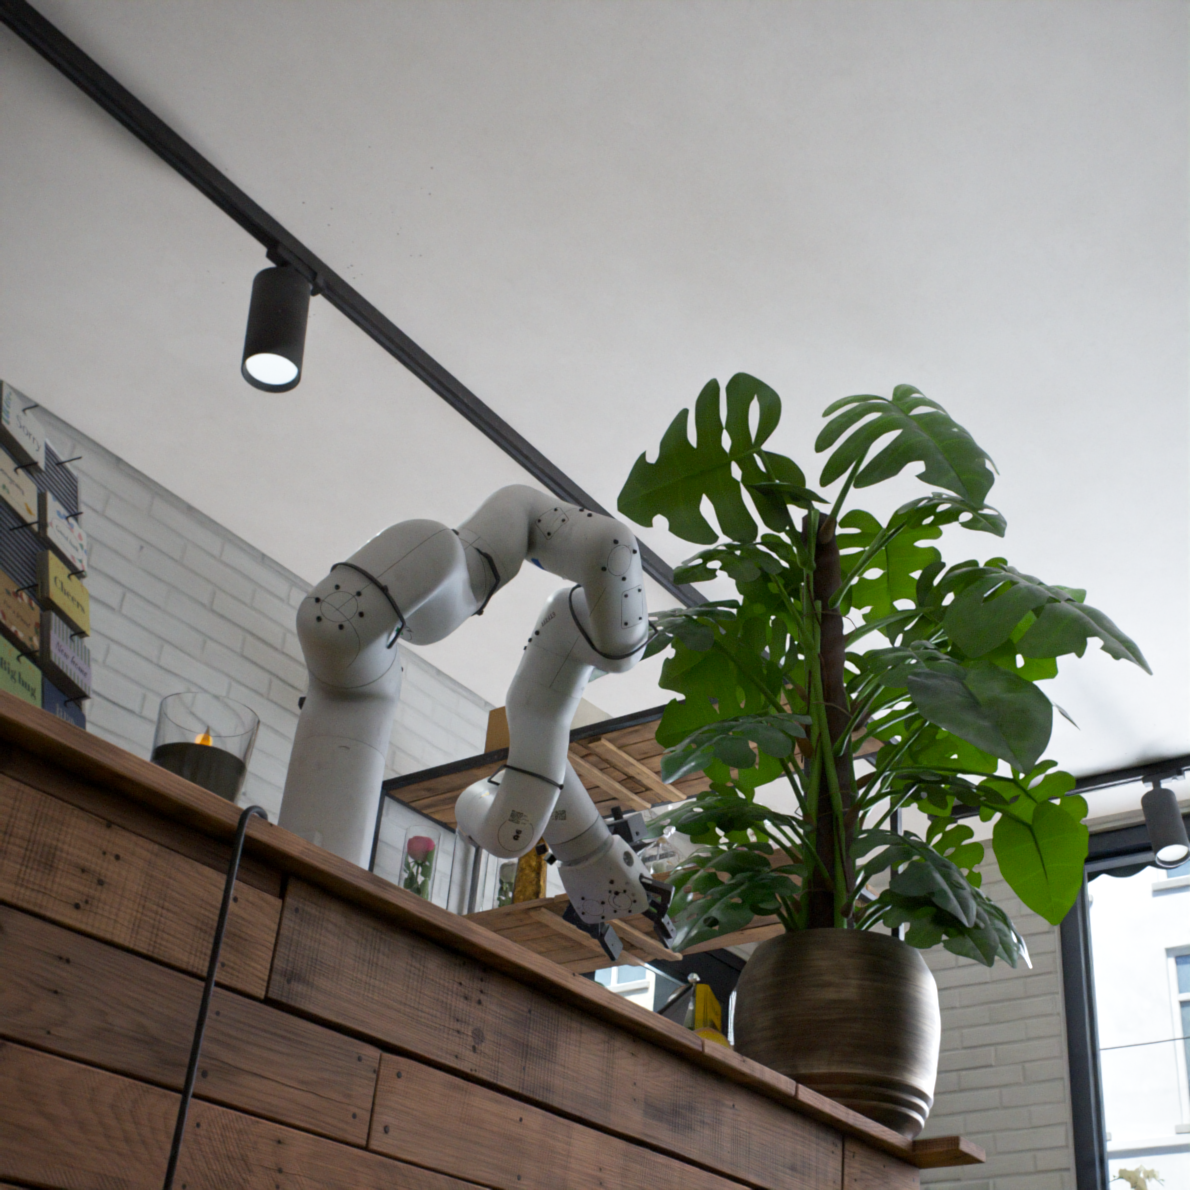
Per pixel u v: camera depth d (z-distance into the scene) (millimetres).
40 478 1664
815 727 2724
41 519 1621
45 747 1255
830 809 2661
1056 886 2727
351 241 2754
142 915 1311
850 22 2333
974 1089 4569
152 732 3237
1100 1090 4474
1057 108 2457
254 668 3521
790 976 2399
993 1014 4637
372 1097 1491
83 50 2420
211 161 2606
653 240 2729
